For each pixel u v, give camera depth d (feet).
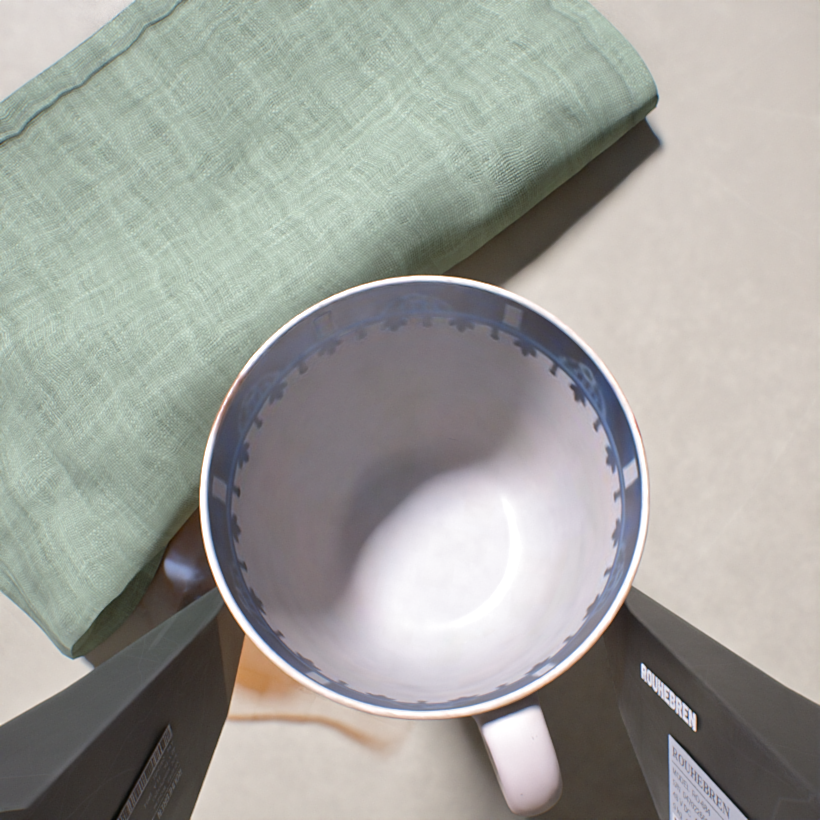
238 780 0.664
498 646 0.452
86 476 0.560
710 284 0.618
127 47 0.582
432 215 0.544
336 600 0.482
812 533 0.643
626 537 0.354
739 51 0.596
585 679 0.656
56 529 0.571
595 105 0.555
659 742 0.325
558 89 0.550
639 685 0.343
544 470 0.485
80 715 0.265
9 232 0.596
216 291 0.544
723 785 0.272
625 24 0.593
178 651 0.313
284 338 0.380
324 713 0.658
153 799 0.292
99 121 0.588
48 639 0.647
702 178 0.608
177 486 0.564
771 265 0.616
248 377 0.372
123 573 0.566
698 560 0.645
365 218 0.534
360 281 0.547
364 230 0.534
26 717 0.264
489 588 0.493
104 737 0.257
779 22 0.594
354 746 0.661
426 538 0.507
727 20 0.594
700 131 0.603
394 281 0.385
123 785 0.271
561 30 0.566
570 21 0.569
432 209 0.543
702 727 0.286
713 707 0.276
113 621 0.634
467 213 0.554
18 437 0.585
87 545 0.561
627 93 0.560
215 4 0.581
